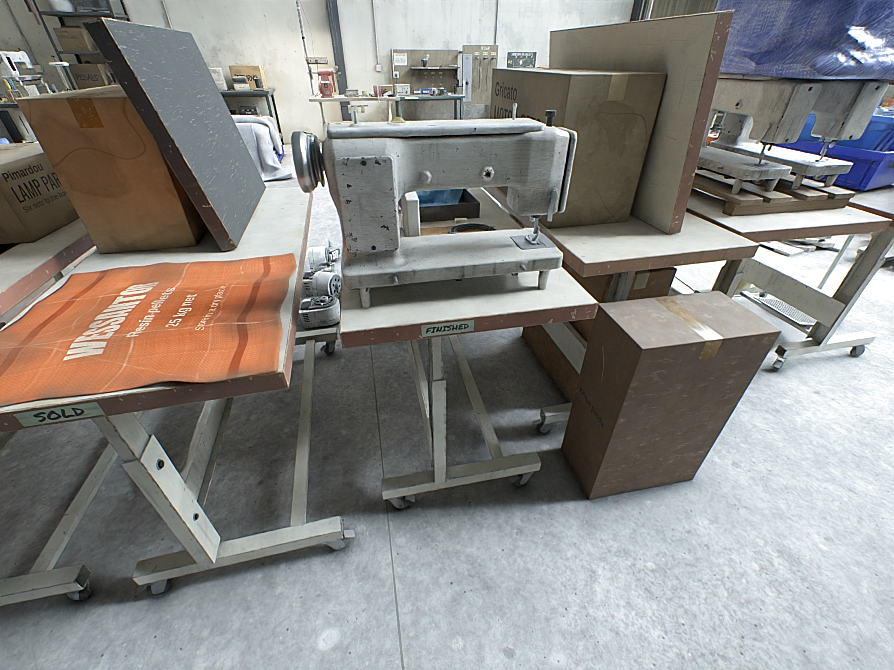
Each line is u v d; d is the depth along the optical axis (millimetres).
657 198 1185
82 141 914
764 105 1218
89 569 1049
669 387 1057
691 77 971
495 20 6310
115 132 919
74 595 1040
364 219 741
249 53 5884
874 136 1468
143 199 1008
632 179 1188
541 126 732
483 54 6282
